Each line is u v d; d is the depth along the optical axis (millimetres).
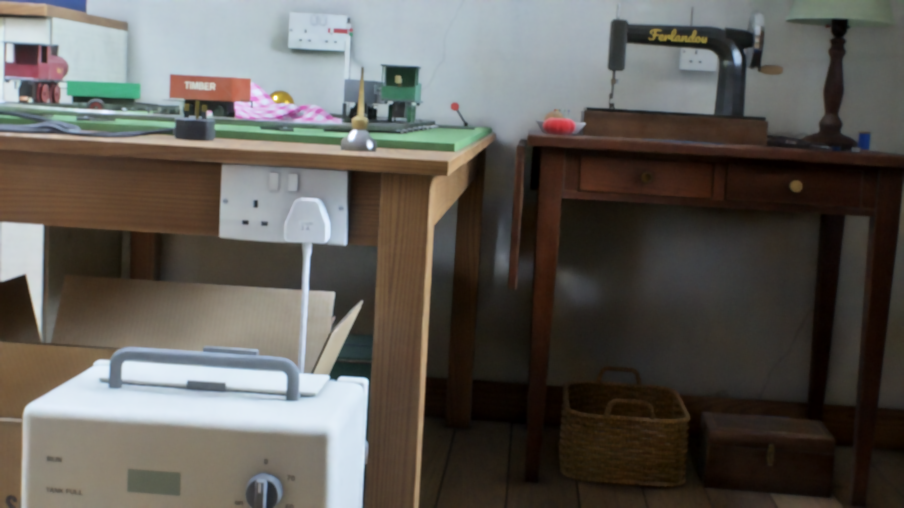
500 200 3234
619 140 2635
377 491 1539
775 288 3216
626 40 2906
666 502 2680
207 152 1476
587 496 2689
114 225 1543
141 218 1540
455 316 3162
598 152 2676
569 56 3184
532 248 3242
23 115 1643
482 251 3251
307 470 1200
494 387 3277
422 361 1520
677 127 2832
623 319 3248
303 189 1491
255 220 1499
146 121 1928
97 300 2165
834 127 2992
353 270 3277
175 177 1532
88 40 2963
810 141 2879
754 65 2884
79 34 2903
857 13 2873
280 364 1282
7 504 1806
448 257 3258
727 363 3244
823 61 3148
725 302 3228
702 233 3212
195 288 2170
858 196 2651
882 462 3101
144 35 3243
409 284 1509
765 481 2786
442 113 3219
